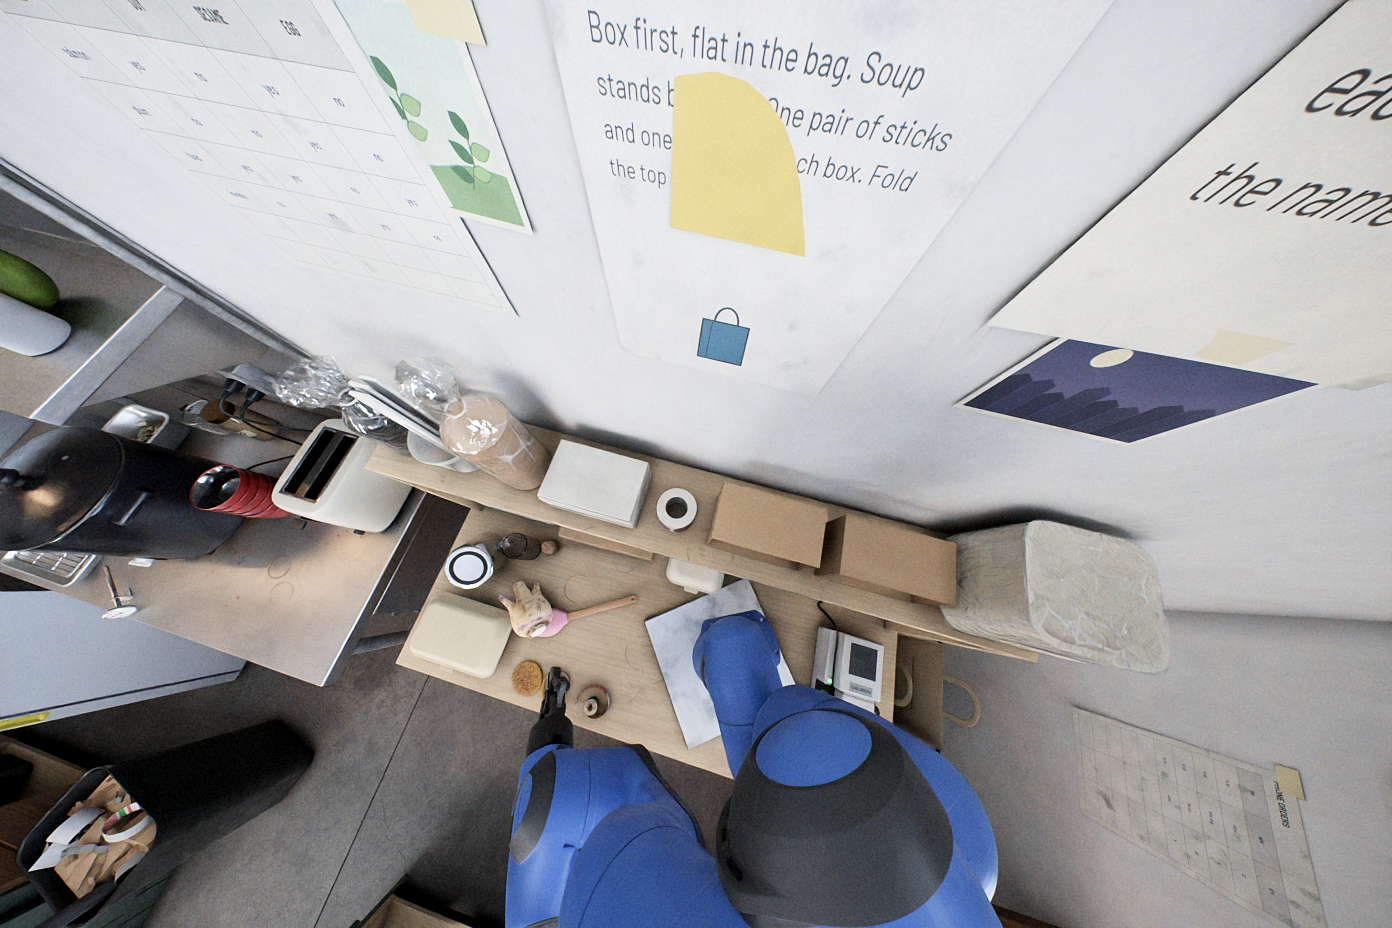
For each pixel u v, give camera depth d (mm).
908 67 124
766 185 170
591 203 204
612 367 370
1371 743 412
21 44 212
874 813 137
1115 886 585
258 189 267
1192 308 168
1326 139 114
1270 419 215
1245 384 197
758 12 122
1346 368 175
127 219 362
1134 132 125
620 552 869
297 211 278
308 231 297
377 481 818
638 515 547
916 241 175
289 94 193
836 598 513
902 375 266
